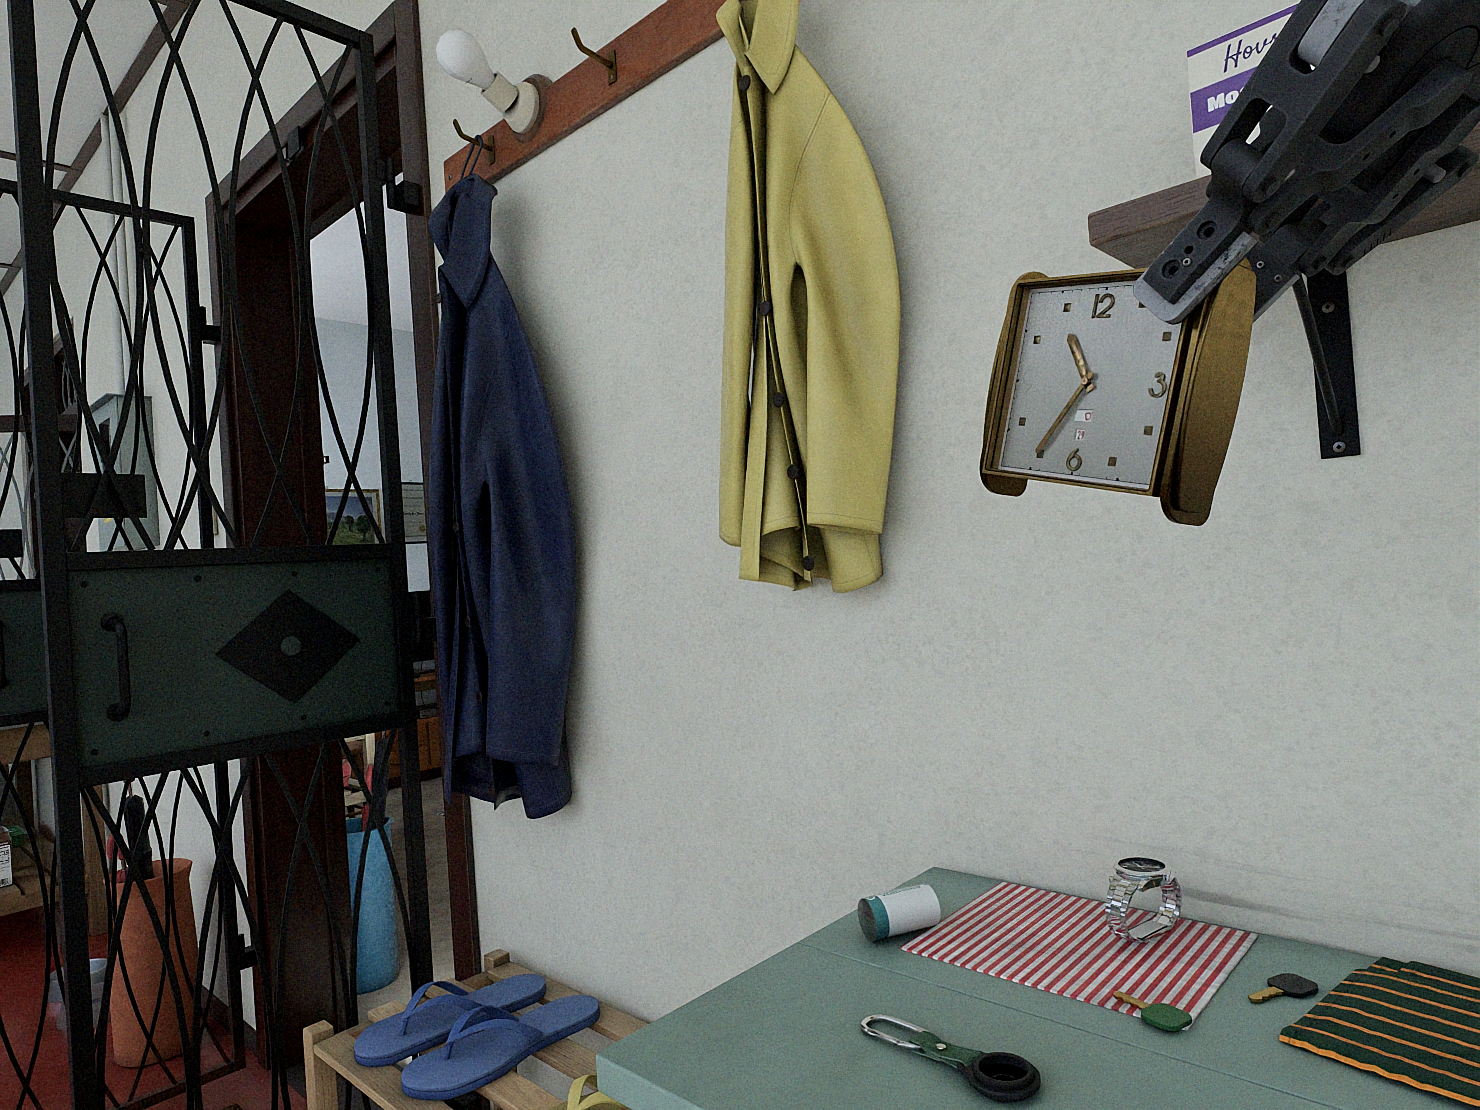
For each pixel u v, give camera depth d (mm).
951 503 862
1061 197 778
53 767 1138
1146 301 331
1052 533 795
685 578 1121
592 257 1224
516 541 1248
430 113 1505
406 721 1476
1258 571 685
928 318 872
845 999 624
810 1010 612
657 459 1148
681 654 1131
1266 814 687
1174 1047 538
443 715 1358
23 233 1143
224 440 2219
